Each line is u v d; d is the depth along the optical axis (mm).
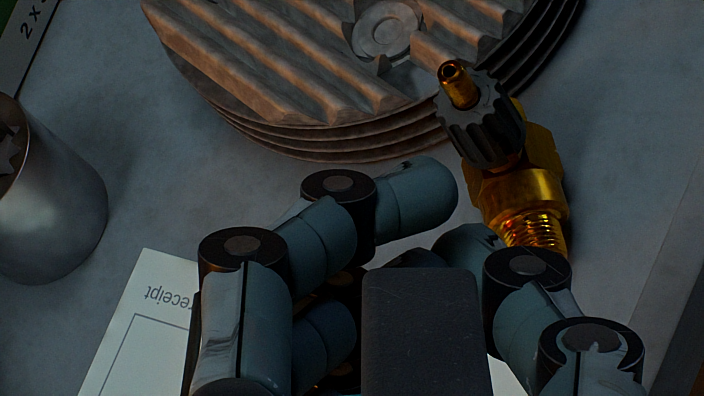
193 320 250
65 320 500
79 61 542
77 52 544
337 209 273
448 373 176
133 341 486
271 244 259
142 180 511
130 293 493
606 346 263
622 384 256
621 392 254
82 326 496
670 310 402
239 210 493
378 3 470
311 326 276
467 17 456
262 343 233
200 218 497
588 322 272
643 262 437
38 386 493
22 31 542
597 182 452
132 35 538
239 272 251
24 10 541
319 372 276
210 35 487
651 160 449
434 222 288
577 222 449
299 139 471
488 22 449
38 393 492
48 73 545
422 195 284
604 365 259
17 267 496
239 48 477
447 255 301
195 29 489
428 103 458
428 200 285
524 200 431
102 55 539
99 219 506
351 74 453
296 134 471
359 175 284
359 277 290
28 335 502
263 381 226
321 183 281
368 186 280
